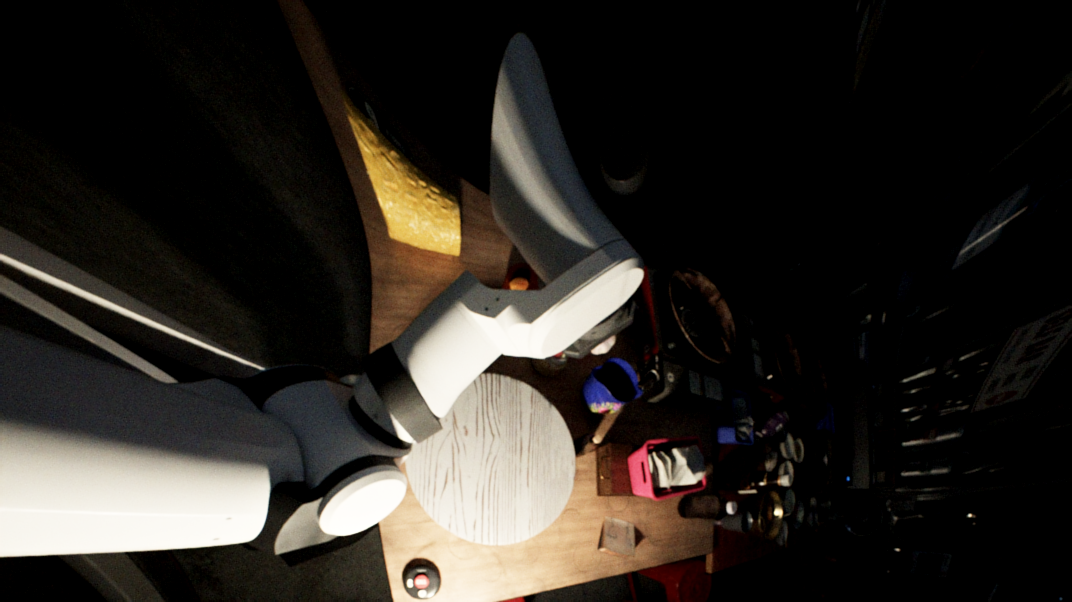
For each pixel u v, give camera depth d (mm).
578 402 587
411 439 200
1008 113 1534
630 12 100
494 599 553
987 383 1497
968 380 1594
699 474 559
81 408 78
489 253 435
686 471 522
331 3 757
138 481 81
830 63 992
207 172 660
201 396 101
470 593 528
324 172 737
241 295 677
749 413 793
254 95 693
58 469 75
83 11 627
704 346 658
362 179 329
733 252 1733
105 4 635
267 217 692
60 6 620
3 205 590
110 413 80
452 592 510
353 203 765
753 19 1145
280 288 706
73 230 606
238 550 736
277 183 700
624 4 1020
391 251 353
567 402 575
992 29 1509
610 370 541
